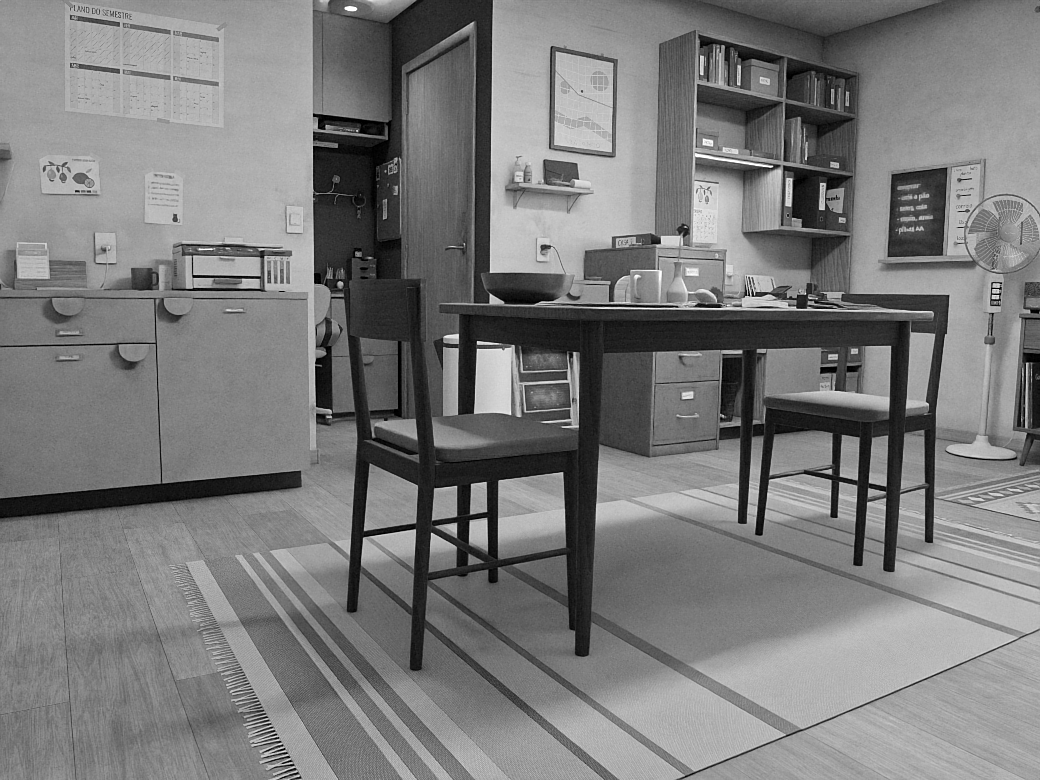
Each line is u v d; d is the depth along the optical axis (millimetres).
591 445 1667
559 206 4223
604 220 4380
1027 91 4053
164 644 1742
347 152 5262
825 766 1311
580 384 1668
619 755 1339
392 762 1308
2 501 2688
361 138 5043
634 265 3967
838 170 4881
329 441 4260
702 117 4653
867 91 4873
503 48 3958
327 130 4873
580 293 3957
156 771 1267
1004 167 4184
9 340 2594
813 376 4715
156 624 1848
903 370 2199
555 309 1654
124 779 1241
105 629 1811
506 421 1969
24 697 1485
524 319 1877
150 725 1406
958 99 4378
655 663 1688
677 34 4507
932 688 1581
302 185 3527
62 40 2990
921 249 4620
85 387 2728
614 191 4395
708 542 2549
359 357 1871
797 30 4995
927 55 4518
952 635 1829
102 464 2781
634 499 3094
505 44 3961
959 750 1353
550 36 4087
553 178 4145
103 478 2787
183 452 2918
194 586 2092
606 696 1544
